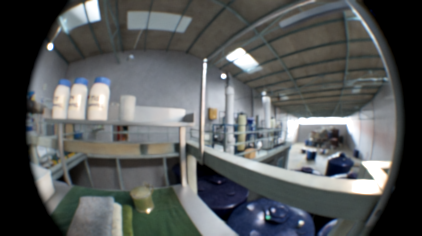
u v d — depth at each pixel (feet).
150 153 1.063
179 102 18.129
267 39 12.250
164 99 16.580
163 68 16.182
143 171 14.122
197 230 0.531
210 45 16.287
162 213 0.651
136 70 13.445
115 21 4.847
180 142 1.196
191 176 1.349
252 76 24.019
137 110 0.962
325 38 6.753
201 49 17.579
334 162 9.607
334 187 0.184
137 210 0.580
